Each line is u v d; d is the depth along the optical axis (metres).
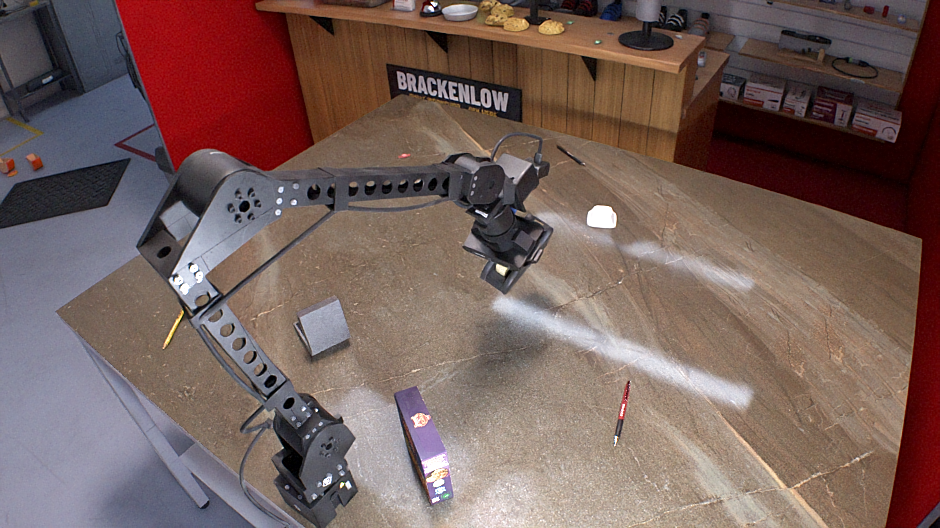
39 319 2.600
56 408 2.178
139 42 2.061
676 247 1.335
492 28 1.907
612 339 1.131
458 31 1.949
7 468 1.952
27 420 2.130
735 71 3.319
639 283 1.249
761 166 3.287
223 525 1.795
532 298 1.232
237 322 0.632
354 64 2.505
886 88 2.638
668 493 0.877
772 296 1.194
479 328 1.174
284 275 1.333
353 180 0.678
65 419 2.135
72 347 2.445
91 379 2.295
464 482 0.916
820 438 0.925
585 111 2.022
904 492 1.450
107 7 4.840
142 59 2.096
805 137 3.312
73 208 3.342
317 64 2.633
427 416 0.861
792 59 2.896
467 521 0.864
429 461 0.813
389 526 0.863
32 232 3.203
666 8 3.311
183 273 0.531
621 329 1.150
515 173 0.918
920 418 1.562
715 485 0.880
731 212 1.429
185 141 2.384
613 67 1.868
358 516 0.877
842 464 0.883
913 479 1.420
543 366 1.090
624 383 1.048
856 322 1.120
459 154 0.868
